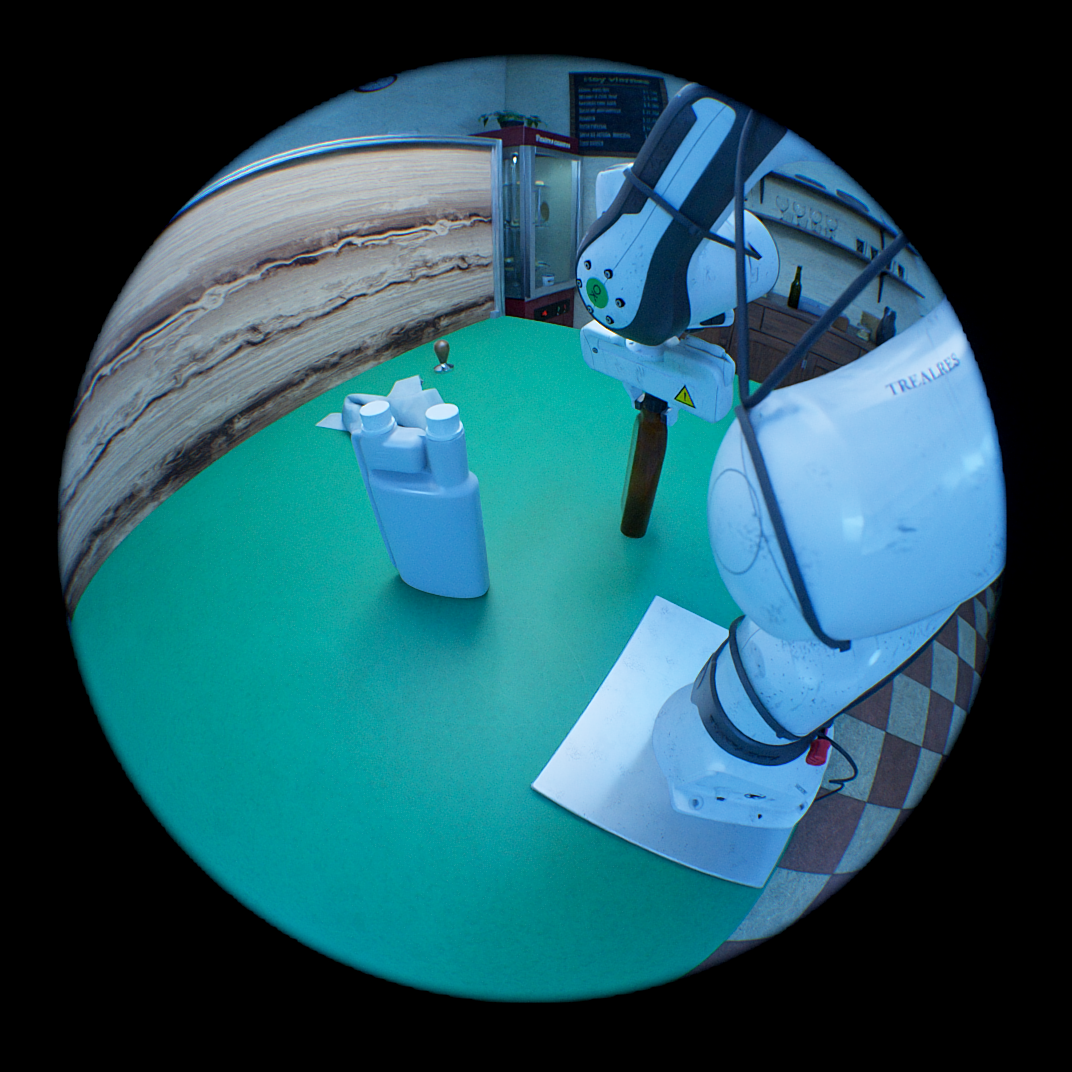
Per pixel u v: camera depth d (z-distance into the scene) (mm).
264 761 353
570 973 197
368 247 880
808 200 1245
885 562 89
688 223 163
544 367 1064
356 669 455
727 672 268
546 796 349
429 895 271
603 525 632
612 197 269
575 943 231
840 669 188
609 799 340
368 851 299
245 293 667
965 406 60
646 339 262
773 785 268
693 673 438
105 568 535
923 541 80
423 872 290
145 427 582
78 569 449
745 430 122
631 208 184
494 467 737
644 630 483
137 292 378
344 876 271
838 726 1003
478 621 510
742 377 124
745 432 122
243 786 323
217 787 310
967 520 67
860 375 100
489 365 1077
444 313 1239
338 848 295
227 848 249
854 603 98
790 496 108
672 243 183
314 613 510
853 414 96
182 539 606
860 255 1143
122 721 314
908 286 1016
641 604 527
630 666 449
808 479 103
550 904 269
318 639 481
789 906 552
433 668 461
